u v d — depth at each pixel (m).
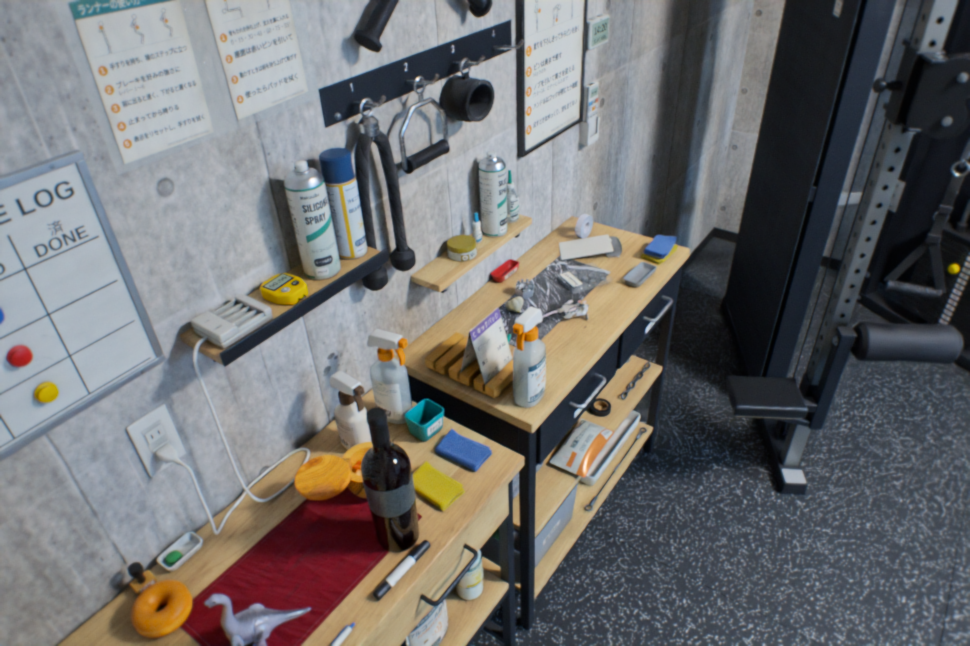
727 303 2.990
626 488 2.304
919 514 2.166
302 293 1.147
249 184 1.102
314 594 1.122
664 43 2.307
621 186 2.401
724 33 2.786
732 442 2.457
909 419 2.514
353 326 1.436
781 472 2.261
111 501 1.078
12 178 0.801
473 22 1.436
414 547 1.193
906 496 2.226
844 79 1.839
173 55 0.926
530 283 1.770
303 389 1.371
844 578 1.993
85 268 0.913
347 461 1.271
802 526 2.149
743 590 1.977
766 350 2.413
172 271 1.037
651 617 1.921
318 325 1.346
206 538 1.223
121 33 0.860
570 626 1.909
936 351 1.815
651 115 2.418
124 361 1.007
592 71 1.946
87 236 0.901
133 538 1.137
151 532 1.165
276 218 1.171
